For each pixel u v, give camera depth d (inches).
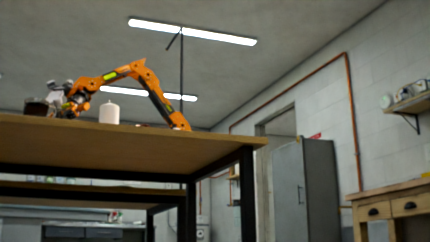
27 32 156.79
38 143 59.61
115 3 140.87
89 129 53.48
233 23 155.02
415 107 119.57
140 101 230.01
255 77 202.14
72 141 58.81
